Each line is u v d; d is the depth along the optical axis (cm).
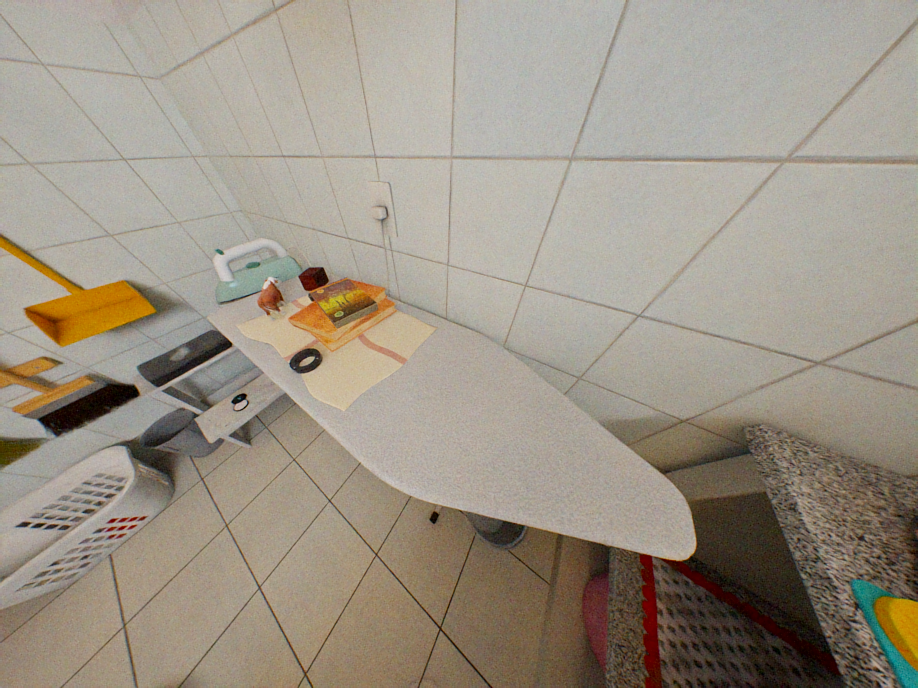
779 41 16.9
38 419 73.3
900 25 14.6
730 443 38.7
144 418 99.4
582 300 37.8
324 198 60.2
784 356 27.8
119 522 89.0
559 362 49.3
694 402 37.8
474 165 34.2
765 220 22.3
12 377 66.8
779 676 40.4
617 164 25.7
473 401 36.6
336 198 57.4
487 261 43.6
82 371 79.9
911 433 25.8
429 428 33.3
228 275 61.8
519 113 27.7
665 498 26.2
